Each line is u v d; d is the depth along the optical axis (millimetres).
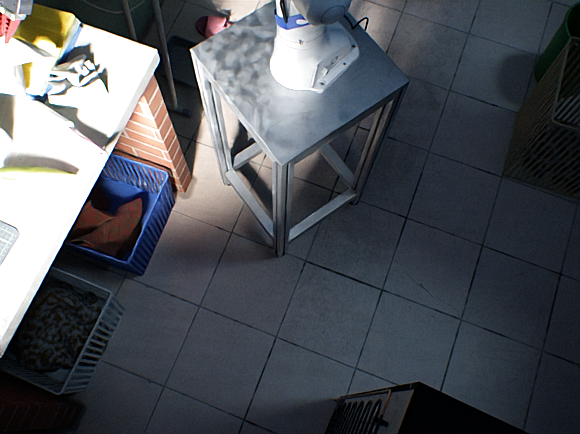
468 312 2076
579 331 2058
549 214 2199
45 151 1335
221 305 2075
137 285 2096
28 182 1310
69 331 1954
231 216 2185
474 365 2016
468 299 2091
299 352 2025
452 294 2096
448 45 2440
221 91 1394
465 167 2259
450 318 2068
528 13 2496
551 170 2087
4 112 1367
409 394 892
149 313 2064
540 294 2099
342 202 2059
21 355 1921
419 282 2109
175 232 2162
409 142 2292
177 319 2058
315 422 1951
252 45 1423
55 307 1946
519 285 2109
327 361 2016
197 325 2052
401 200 2212
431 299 2090
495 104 2351
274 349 2027
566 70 2061
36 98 1358
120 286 2094
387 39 2446
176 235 2158
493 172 2253
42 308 1919
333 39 1318
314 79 1347
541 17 2490
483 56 2424
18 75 1246
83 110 1370
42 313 1925
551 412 1968
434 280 2112
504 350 2034
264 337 2040
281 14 1185
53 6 1791
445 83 2380
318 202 2206
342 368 2009
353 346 2033
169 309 2069
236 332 2045
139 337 2036
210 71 1398
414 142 2292
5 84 1218
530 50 2436
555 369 2014
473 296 2095
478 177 2246
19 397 1597
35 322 1910
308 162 2260
